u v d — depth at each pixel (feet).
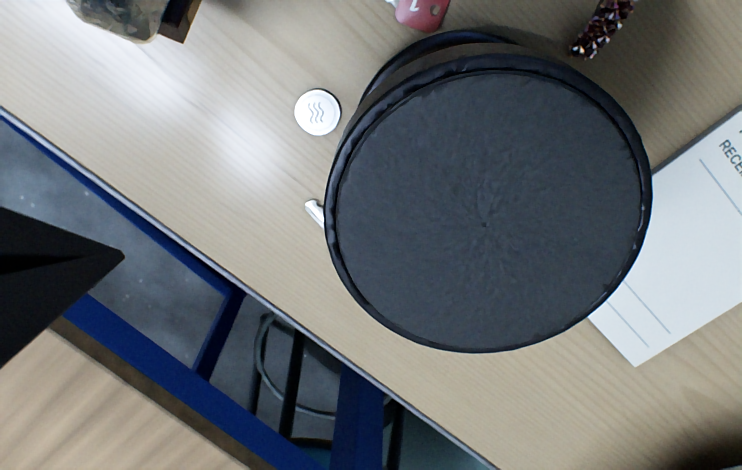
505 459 1.358
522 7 0.938
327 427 5.359
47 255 0.272
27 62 1.013
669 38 0.948
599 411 1.284
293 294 1.191
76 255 0.287
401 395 1.291
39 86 1.031
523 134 0.632
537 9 0.938
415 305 0.731
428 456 4.179
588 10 0.935
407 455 4.395
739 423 1.280
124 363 1.169
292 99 1.019
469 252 0.696
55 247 0.279
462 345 0.754
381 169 0.656
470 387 1.272
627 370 1.233
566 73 0.612
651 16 0.935
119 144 1.070
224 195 1.104
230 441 1.238
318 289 1.183
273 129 1.044
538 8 0.938
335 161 0.666
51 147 1.077
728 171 1.018
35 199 4.501
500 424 1.313
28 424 1.197
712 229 1.066
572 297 0.716
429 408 1.303
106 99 1.035
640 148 0.642
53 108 1.047
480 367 1.248
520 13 0.942
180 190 1.104
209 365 3.551
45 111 1.050
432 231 0.686
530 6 0.937
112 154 1.079
